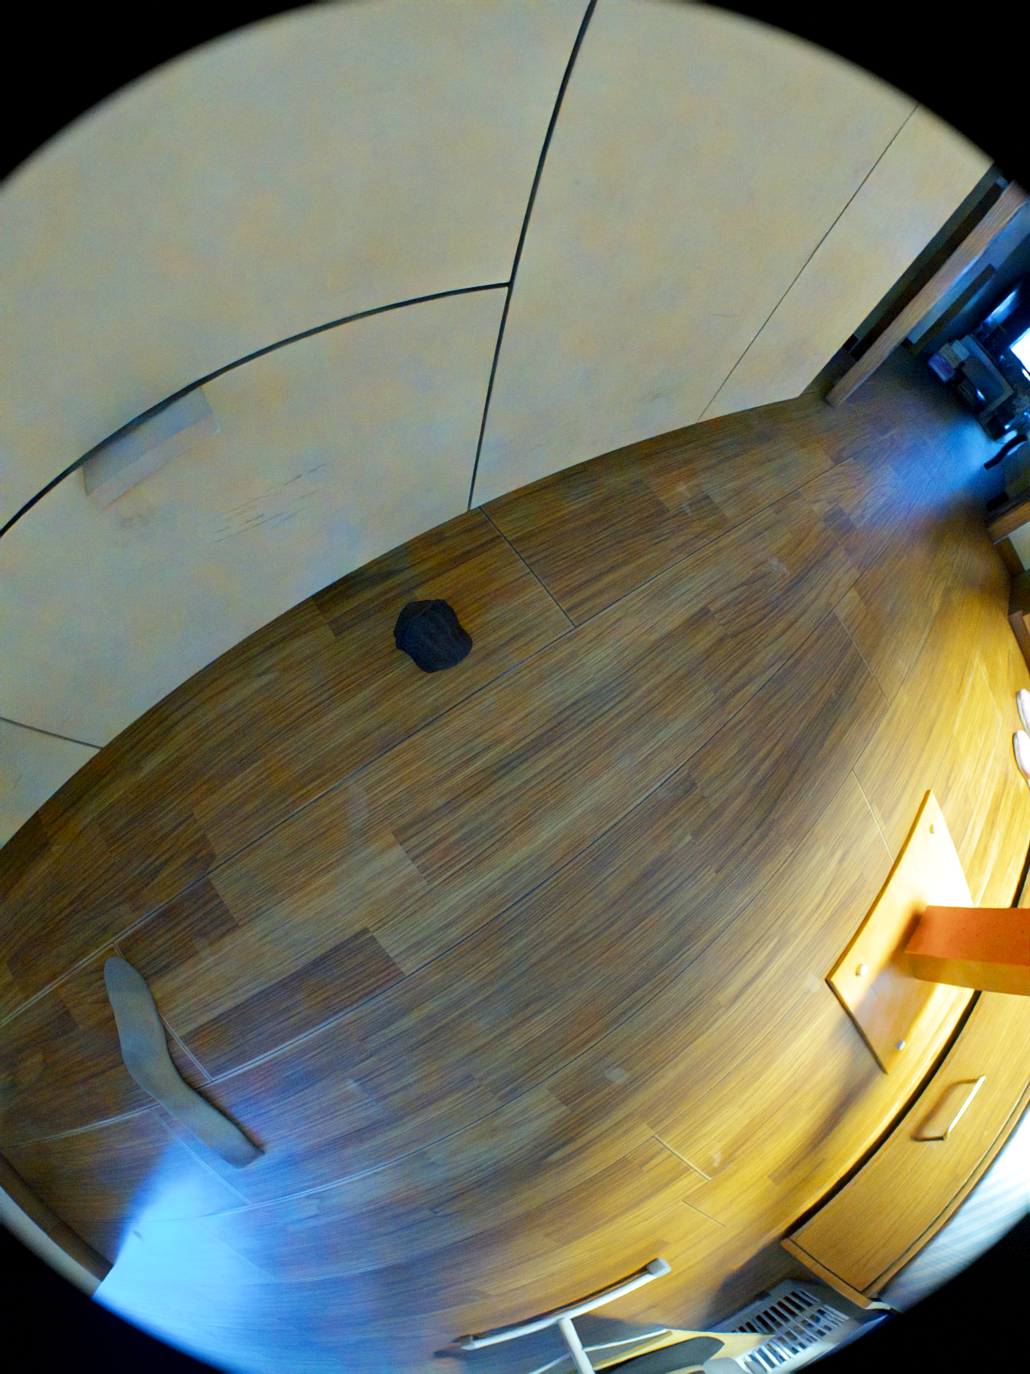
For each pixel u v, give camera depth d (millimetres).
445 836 427
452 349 231
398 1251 264
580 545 530
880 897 486
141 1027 299
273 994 356
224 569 281
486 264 174
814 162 102
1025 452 823
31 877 312
